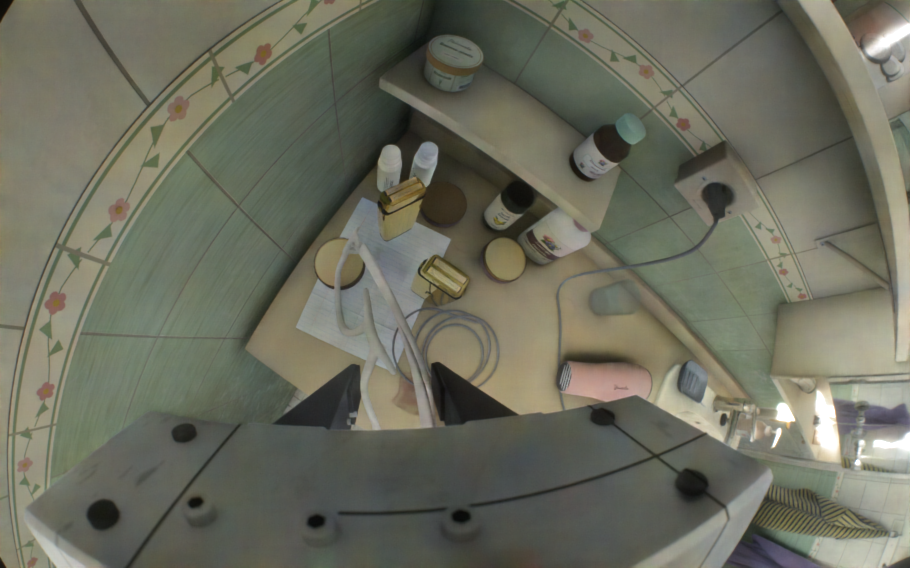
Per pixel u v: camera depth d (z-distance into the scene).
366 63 0.265
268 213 0.290
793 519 0.635
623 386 0.474
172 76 0.090
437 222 0.484
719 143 0.245
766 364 0.496
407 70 0.302
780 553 0.577
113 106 0.066
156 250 0.152
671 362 0.620
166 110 0.101
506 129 0.324
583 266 0.578
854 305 0.205
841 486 0.525
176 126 0.115
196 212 0.179
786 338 0.312
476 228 0.524
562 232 0.423
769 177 0.228
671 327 0.613
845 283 0.219
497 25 0.273
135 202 0.113
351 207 0.468
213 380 0.345
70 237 0.072
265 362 0.395
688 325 0.590
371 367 0.133
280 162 0.254
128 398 0.163
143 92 0.079
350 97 0.290
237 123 0.167
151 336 0.180
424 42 0.334
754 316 0.420
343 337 0.436
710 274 0.424
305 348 0.417
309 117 0.249
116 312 0.129
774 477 0.946
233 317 0.332
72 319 0.086
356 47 0.228
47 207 0.050
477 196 0.535
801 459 0.779
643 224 0.437
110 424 0.139
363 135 0.392
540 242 0.480
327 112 0.271
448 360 0.476
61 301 0.074
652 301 0.576
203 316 0.259
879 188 0.074
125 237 0.117
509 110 0.331
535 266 0.546
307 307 0.426
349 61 0.237
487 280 0.515
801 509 0.639
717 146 0.247
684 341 0.627
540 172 0.327
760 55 0.138
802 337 0.283
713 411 0.635
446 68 0.273
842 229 0.184
